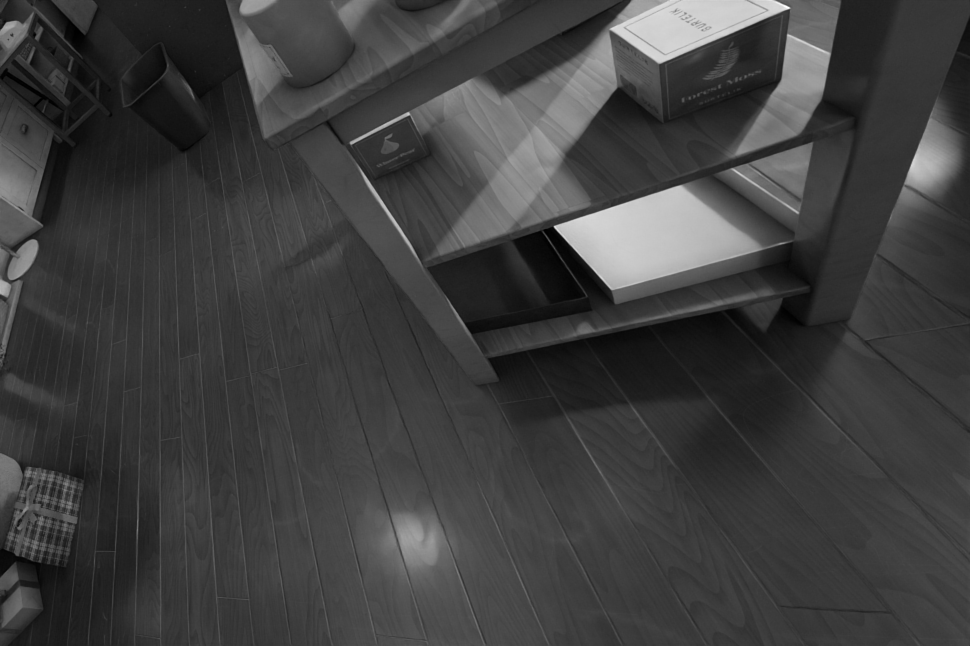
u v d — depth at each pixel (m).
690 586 0.581
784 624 0.525
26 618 1.274
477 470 0.784
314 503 0.937
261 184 1.571
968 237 0.570
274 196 1.494
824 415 0.576
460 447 0.817
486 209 0.577
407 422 0.895
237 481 1.078
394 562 0.798
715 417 0.635
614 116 0.529
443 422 0.854
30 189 2.888
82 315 1.950
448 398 0.868
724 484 0.602
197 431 1.230
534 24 0.368
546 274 0.764
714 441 0.626
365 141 0.666
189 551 1.072
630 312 0.669
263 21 0.399
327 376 1.056
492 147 0.613
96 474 1.410
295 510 0.955
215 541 1.040
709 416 0.640
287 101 0.453
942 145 0.620
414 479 0.840
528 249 0.801
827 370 0.592
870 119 0.392
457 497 0.784
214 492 1.104
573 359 0.771
